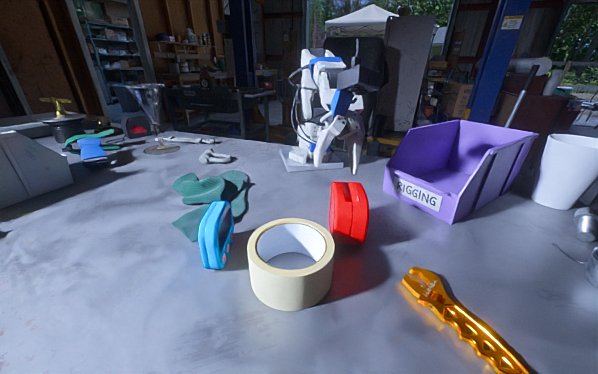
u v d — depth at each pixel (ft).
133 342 0.728
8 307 0.823
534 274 0.991
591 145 1.420
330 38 9.664
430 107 13.365
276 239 1.021
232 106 6.425
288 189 1.620
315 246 1.004
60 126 2.315
